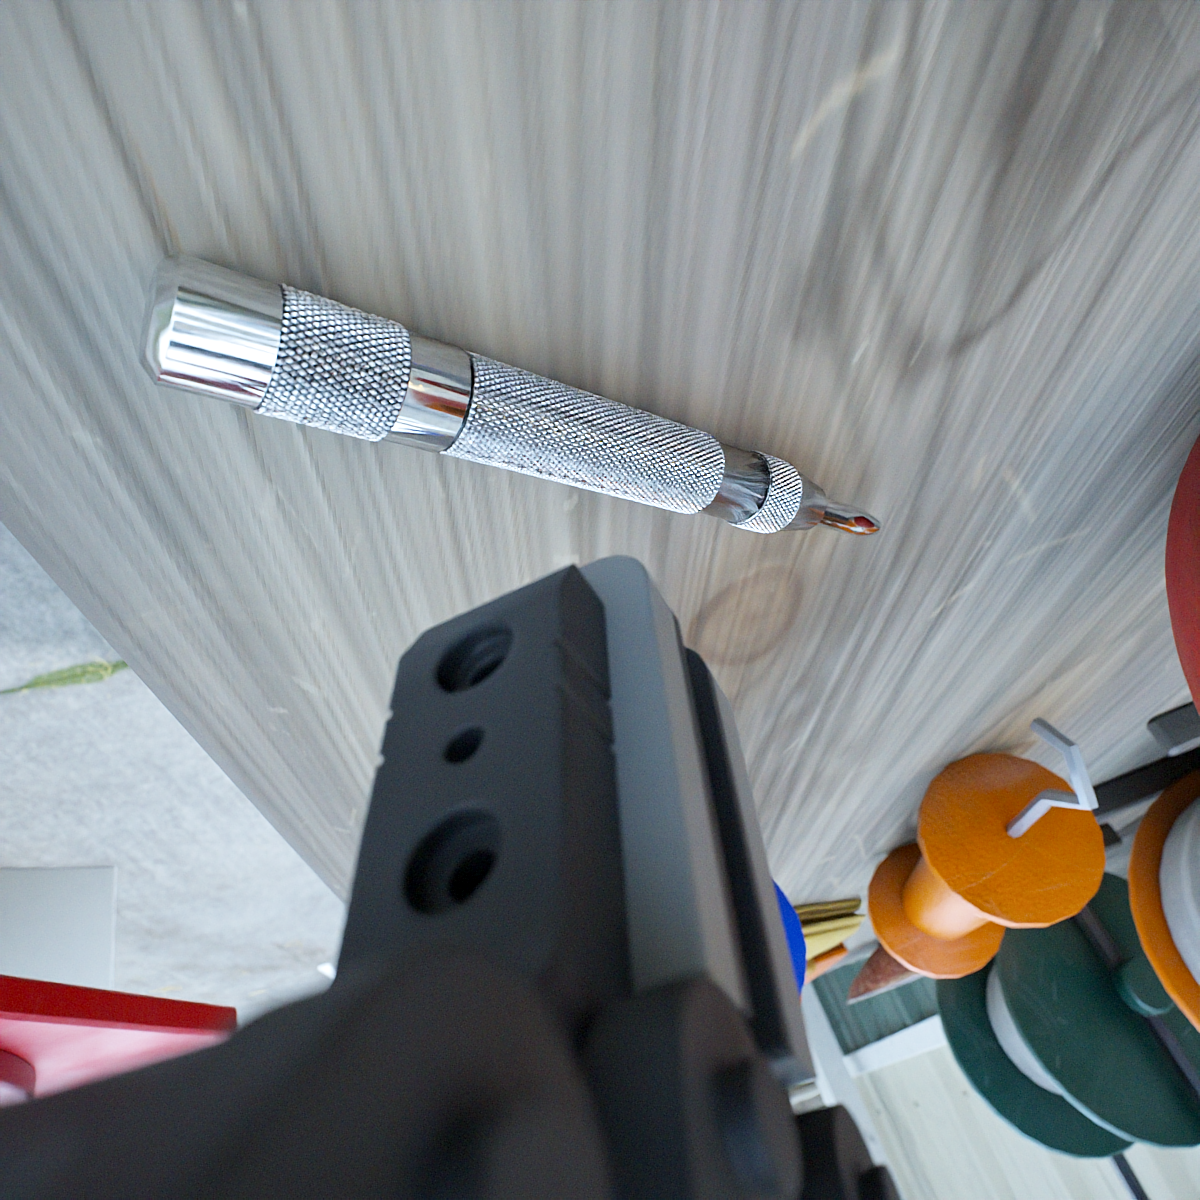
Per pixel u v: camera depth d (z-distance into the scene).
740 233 0.100
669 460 0.112
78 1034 0.234
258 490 0.107
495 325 0.099
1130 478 0.186
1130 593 0.247
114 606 0.114
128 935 2.207
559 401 0.100
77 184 0.072
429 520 0.122
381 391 0.085
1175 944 0.433
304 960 2.865
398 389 0.087
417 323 0.095
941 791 0.326
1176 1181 0.816
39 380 0.085
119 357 0.086
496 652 0.056
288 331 0.079
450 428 0.092
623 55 0.079
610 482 0.110
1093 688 0.318
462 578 0.136
